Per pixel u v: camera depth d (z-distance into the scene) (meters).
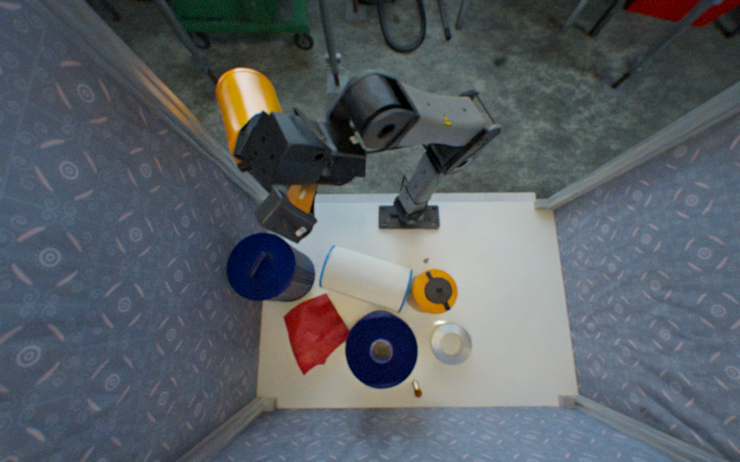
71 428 0.307
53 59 0.292
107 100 0.352
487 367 0.800
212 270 0.577
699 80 1.905
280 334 0.818
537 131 1.833
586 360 0.755
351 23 1.999
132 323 0.385
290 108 1.868
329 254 0.743
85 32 0.300
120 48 0.339
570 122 1.845
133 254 0.388
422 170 0.589
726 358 0.454
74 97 0.313
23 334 0.266
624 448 0.551
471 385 0.791
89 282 0.327
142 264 0.403
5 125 0.254
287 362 0.803
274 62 1.937
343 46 1.962
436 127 0.357
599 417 0.676
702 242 0.486
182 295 0.486
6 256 0.254
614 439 0.587
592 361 0.734
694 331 0.499
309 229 0.395
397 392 0.787
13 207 0.259
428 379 0.794
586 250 0.752
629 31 1.983
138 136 0.398
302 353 0.769
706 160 0.479
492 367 0.800
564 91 1.890
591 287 0.735
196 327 0.523
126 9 2.025
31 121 0.273
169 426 0.453
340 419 0.701
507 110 1.863
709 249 0.476
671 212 0.536
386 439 0.596
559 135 1.827
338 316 0.818
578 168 1.783
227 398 0.631
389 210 0.879
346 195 0.903
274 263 0.617
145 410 0.406
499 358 0.804
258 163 0.304
